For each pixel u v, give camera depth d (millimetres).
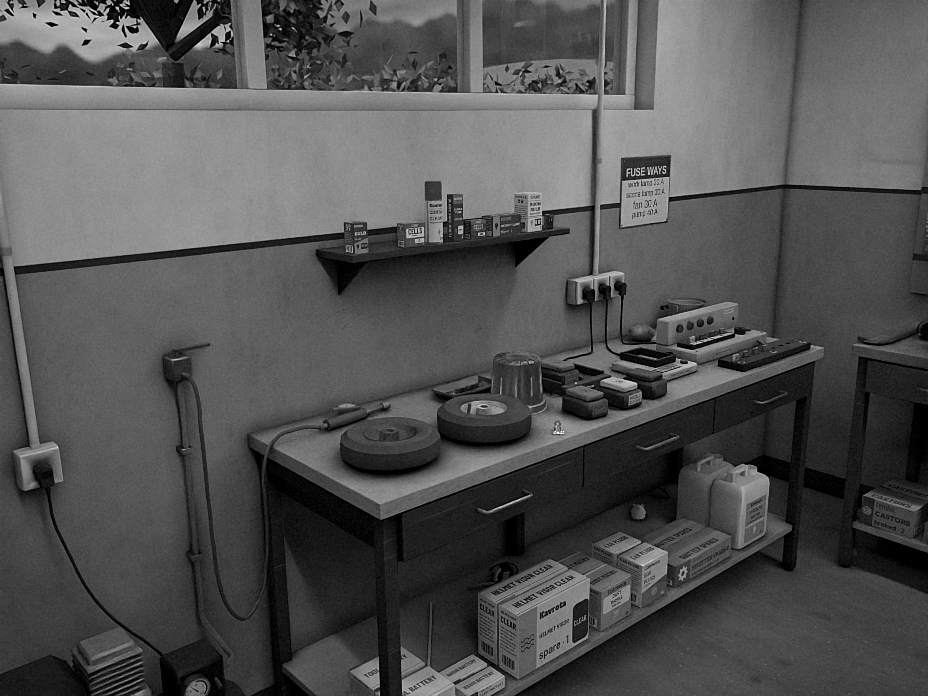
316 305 2456
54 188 1952
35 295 1966
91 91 2049
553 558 3121
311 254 2415
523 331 3033
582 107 3149
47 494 1986
